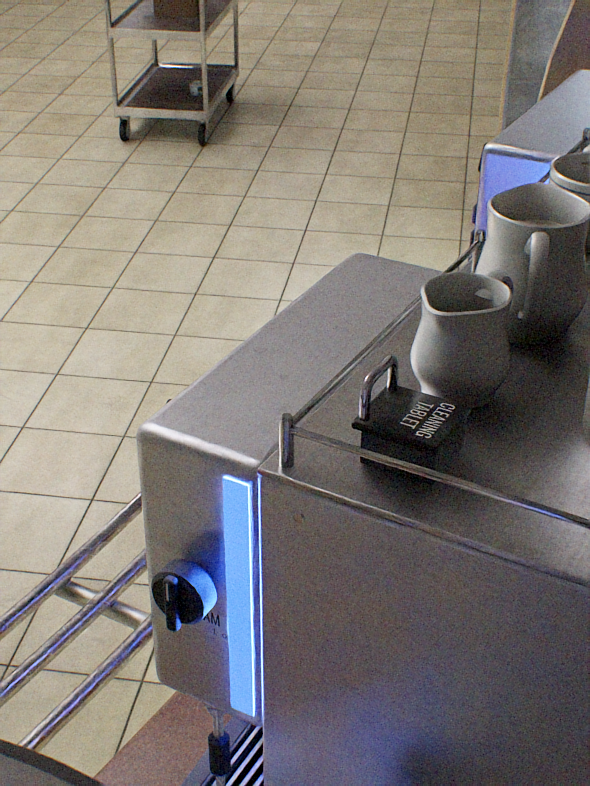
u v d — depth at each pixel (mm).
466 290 746
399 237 4409
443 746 715
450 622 662
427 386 735
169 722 1236
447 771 724
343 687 737
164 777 1175
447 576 646
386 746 743
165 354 3647
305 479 674
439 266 4191
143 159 5123
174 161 5102
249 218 4565
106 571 2761
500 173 1182
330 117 5610
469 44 6714
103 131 5438
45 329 3787
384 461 644
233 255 4272
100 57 6491
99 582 2728
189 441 721
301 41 6776
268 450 710
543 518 643
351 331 839
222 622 779
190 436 724
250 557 734
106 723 2361
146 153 5187
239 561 739
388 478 675
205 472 718
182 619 751
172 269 4171
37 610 2647
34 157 5143
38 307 3920
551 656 635
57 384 3493
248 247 4332
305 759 793
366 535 663
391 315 860
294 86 6034
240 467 703
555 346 808
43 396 3434
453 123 5532
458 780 723
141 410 3368
